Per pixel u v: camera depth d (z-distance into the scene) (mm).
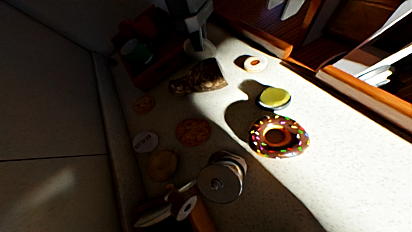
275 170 203
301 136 174
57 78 316
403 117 150
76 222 178
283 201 187
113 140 305
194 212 191
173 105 334
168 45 419
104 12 445
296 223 174
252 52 291
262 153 188
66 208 180
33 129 210
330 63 453
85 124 291
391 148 163
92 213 198
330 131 192
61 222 168
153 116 350
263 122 199
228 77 295
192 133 270
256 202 199
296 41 1077
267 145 188
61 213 173
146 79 352
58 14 409
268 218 187
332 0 781
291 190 187
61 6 396
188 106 313
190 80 245
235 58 305
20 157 178
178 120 311
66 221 172
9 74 238
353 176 168
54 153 211
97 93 394
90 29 472
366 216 153
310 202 175
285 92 212
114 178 253
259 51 285
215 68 216
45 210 164
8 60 253
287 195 187
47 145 211
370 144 171
